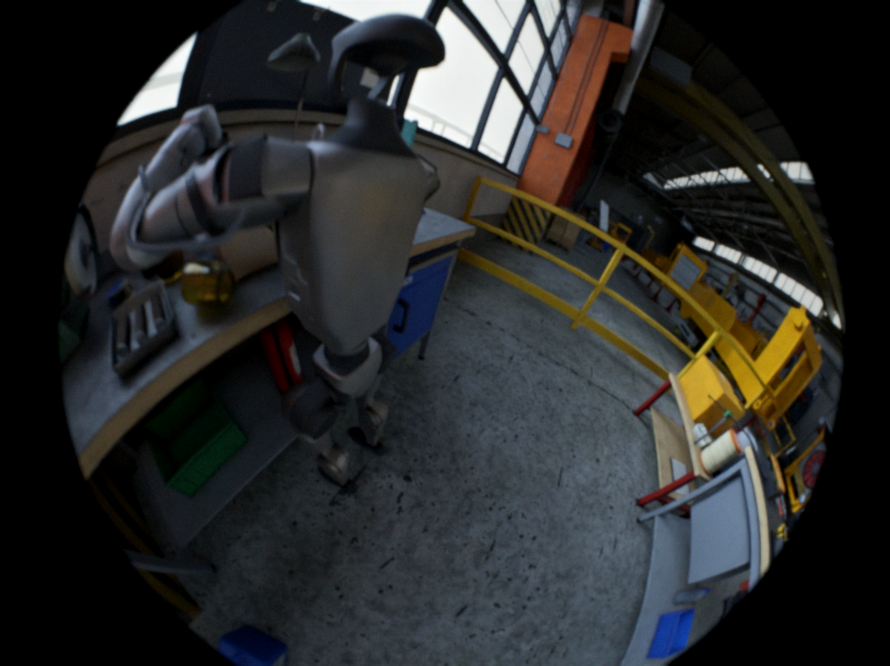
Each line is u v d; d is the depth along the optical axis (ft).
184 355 0.623
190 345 0.667
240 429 2.162
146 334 0.506
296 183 0.485
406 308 2.667
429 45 0.380
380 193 0.716
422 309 3.486
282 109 1.526
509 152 8.606
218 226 0.422
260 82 0.922
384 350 1.853
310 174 0.508
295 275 0.793
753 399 4.307
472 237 10.595
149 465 0.971
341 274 0.790
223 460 1.745
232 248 0.954
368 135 0.581
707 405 2.976
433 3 1.257
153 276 0.786
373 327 1.267
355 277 0.868
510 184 11.128
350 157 0.549
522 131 10.169
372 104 0.549
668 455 3.764
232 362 2.918
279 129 1.734
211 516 1.199
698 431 2.849
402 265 1.183
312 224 0.605
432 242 2.405
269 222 0.551
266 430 2.370
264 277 1.185
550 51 4.760
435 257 2.720
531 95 6.556
